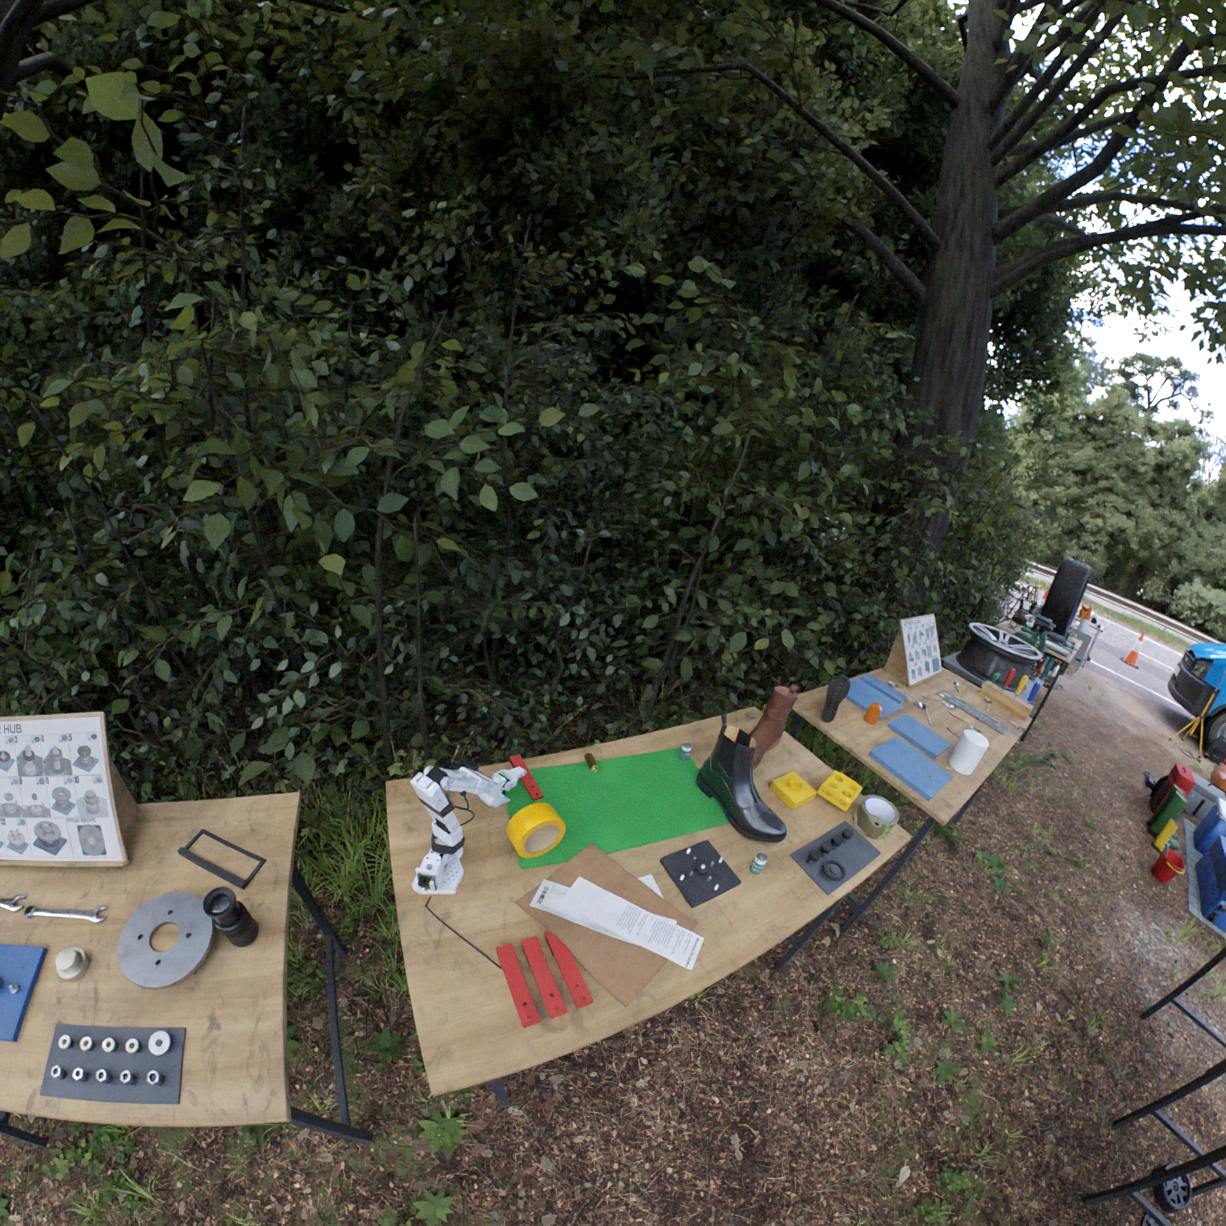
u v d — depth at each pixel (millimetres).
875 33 1309
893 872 1141
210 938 436
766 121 2209
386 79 1680
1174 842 1334
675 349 3178
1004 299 3460
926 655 1801
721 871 795
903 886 1489
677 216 2551
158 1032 281
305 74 1551
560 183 2120
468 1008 497
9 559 651
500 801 845
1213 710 2302
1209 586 10206
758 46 1829
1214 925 756
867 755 1220
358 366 1509
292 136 2127
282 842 686
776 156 2076
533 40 1351
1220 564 10131
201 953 408
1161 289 1233
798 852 856
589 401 4184
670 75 1883
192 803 687
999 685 1941
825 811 986
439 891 677
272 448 836
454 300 3772
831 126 1915
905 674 1736
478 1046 445
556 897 712
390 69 1614
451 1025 466
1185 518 12328
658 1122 724
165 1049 267
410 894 665
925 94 2619
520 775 899
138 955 352
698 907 723
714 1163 612
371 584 1476
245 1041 342
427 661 1587
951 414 2375
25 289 1307
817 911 712
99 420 1391
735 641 1775
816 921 1056
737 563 2434
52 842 408
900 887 1484
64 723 470
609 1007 531
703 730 1284
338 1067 631
